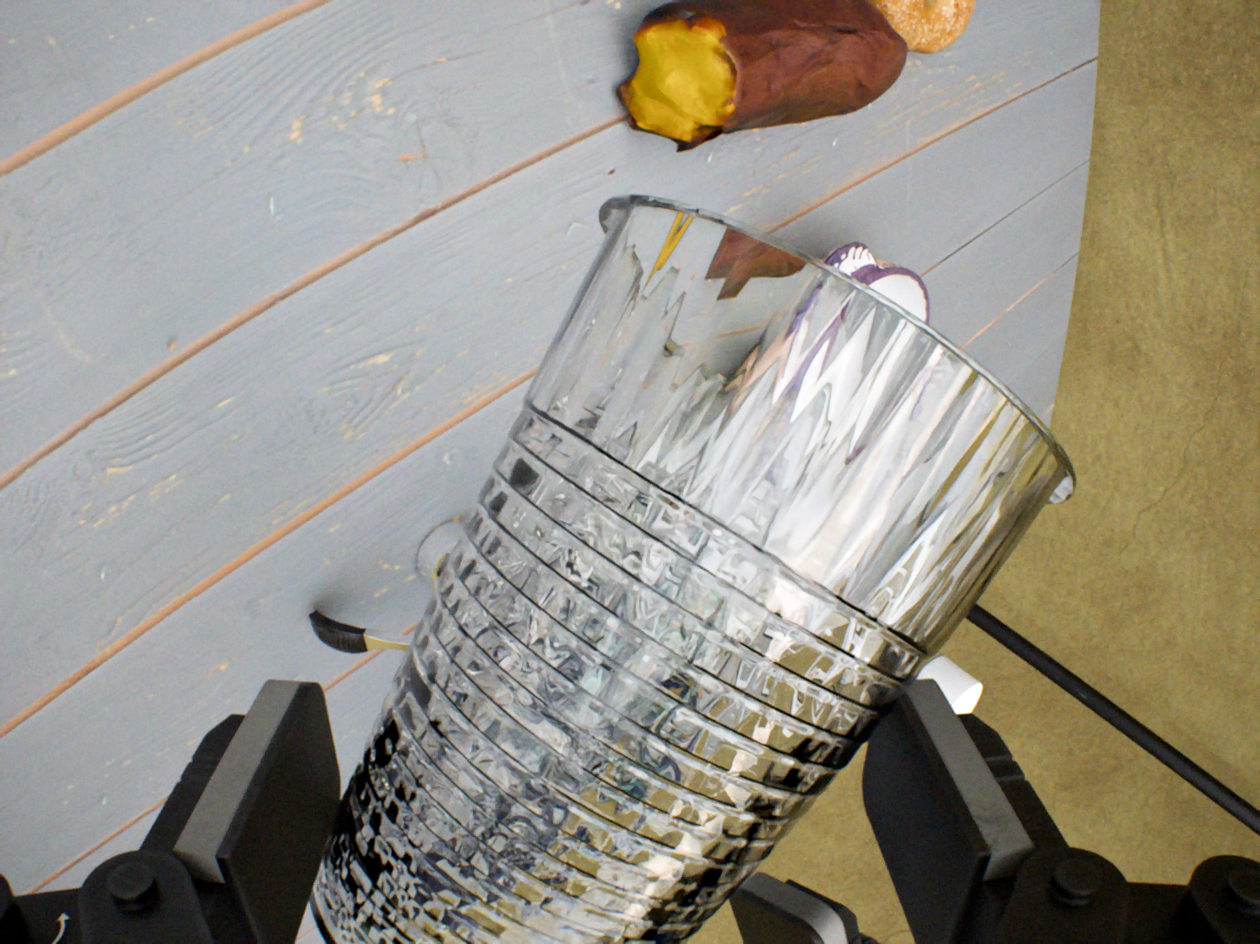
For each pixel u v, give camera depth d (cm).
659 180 39.9
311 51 26.8
